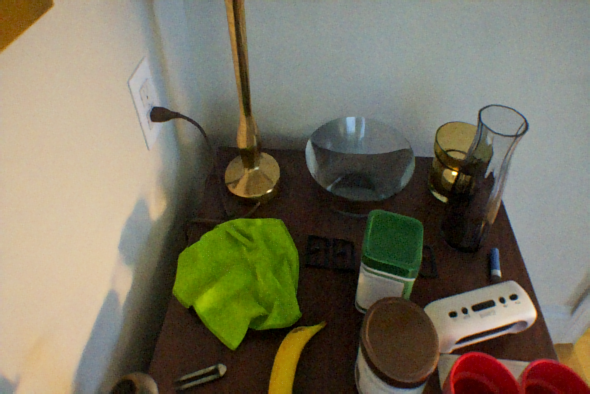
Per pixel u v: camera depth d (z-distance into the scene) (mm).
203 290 622
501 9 736
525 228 1072
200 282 625
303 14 783
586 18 730
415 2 746
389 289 536
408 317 477
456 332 511
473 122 890
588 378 1294
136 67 613
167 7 721
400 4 751
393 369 438
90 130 501
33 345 417
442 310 528
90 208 508
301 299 608
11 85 373
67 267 467
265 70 867
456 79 831
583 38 752
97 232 527
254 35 821
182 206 842
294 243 677
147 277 686
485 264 638
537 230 1072
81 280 496
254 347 561
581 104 835
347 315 588
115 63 553
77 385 497
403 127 918
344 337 567
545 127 877
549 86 818
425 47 797
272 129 963
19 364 398
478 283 616
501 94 841
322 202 737
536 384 464
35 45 401
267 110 931
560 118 860
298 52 833
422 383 442
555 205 1011
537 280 1199
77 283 488
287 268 633
